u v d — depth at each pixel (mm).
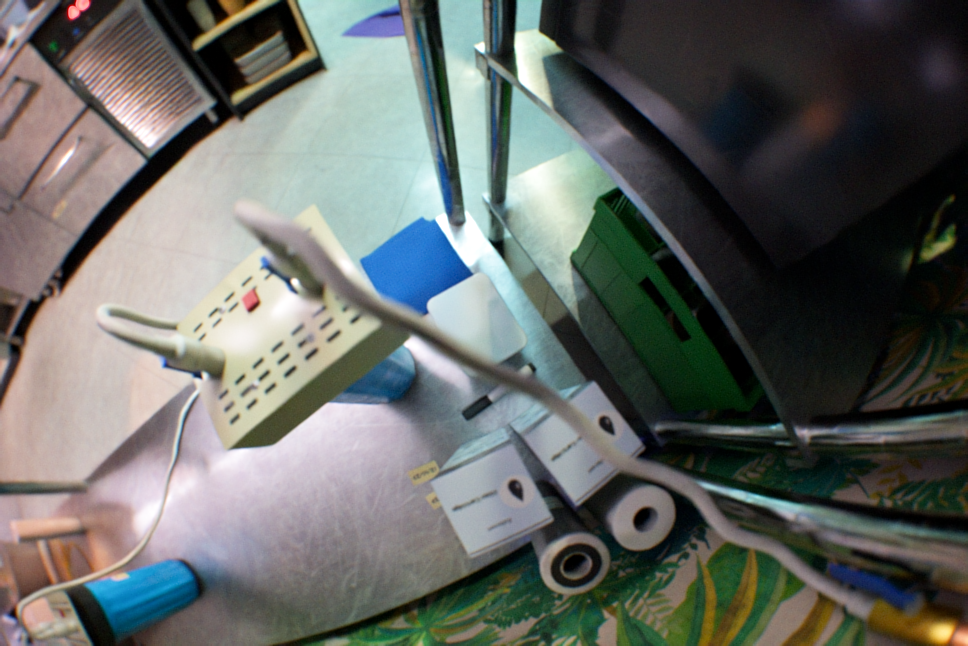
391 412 528
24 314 807
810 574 105
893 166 96
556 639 252
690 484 163
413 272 580
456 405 531
